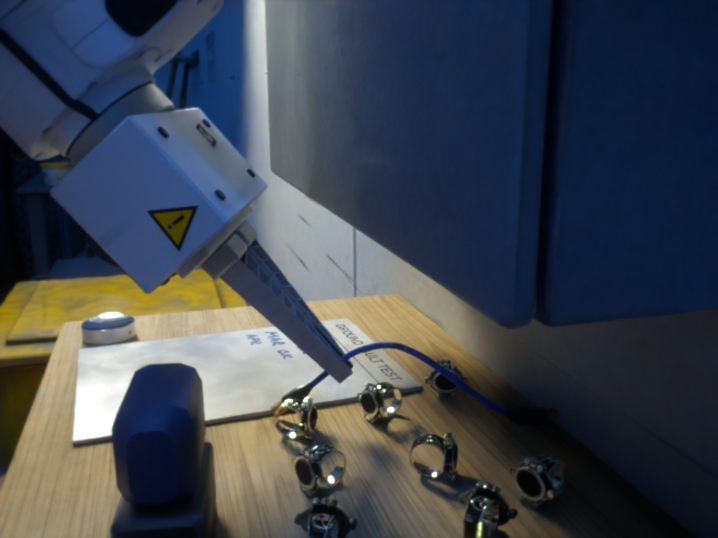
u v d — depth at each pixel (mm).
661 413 324
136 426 252
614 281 205
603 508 325
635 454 344
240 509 325
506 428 402
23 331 1192
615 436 359
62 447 382
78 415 413
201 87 3104
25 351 1134
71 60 326
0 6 318
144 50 349
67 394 449
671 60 193
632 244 204
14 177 3728
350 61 329
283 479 350
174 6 328
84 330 539
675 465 317
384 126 287
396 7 263
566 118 188
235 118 1910
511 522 315
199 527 261
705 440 298
